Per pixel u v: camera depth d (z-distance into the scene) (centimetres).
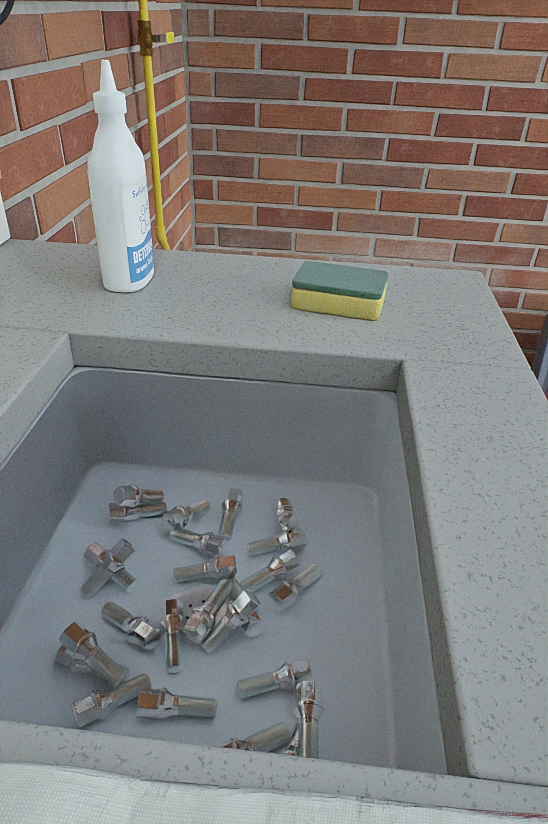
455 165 169.0
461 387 50.6
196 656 47.0
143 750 25.4
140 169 59.8
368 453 61.2
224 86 163.0
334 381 56.8
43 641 47.7
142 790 23.7
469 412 47.5
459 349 56.2
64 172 94.1
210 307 62.1
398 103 160.9
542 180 168.4
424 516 38.7
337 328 59.0
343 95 161.4
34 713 42.9
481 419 46.8
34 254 72.9
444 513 38.0
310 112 164.6
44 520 54.7
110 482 63.5
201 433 62.1
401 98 160.2
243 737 42.0
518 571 34.2
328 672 46.3
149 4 128.4
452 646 30.1
